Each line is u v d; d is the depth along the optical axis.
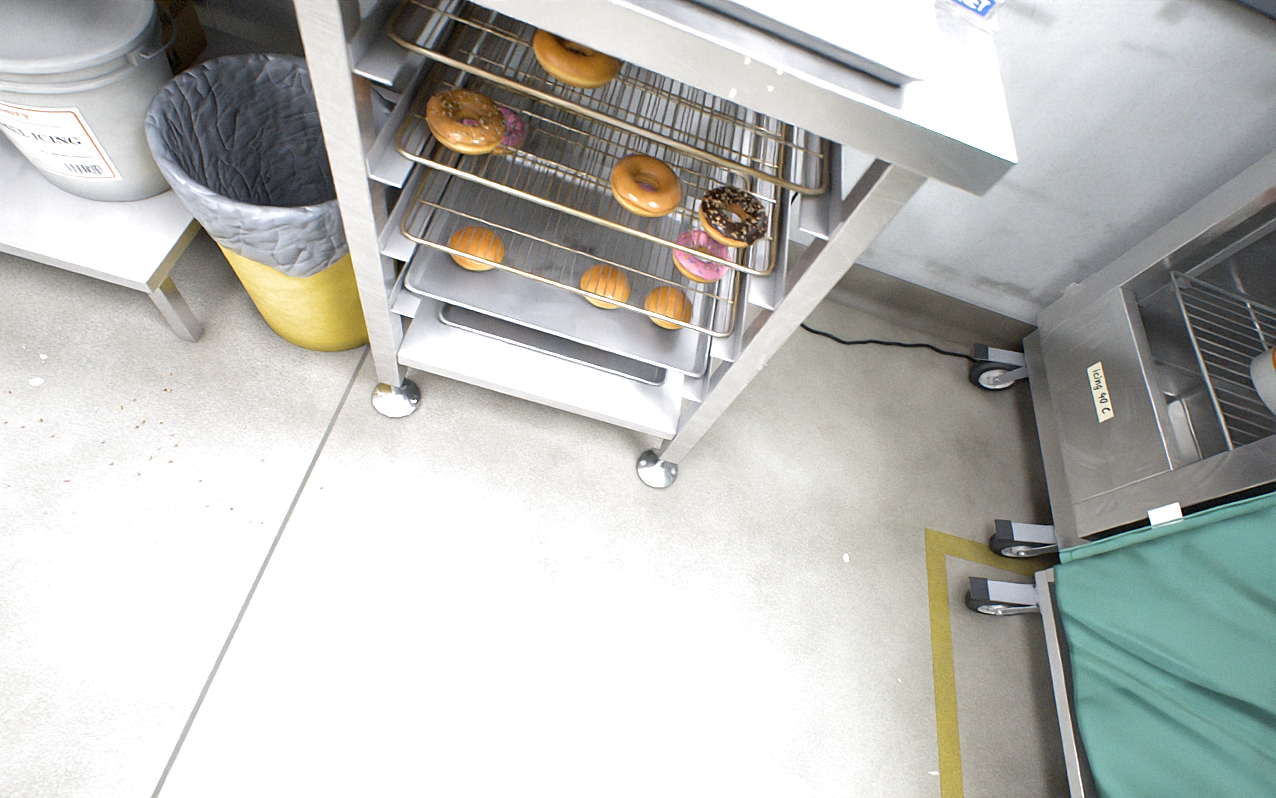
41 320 1.075
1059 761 1.239
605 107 1.299
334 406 1.150
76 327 1.086
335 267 0.971
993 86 0.518
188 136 0.903
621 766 1.019
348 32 0.543
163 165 0.805
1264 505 0.867
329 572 1.026
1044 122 1.173
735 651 1.156
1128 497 1.113
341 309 1.077
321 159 1.095
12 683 0.856
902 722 1.185
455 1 1.159
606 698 1.058
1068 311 1.366
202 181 0.951
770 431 1.400
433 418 1.193
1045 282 1.514
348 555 1.045
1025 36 1.051
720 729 1.087
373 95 0.959
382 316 0.913
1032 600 1.221
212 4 1.245
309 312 1.059
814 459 1.400
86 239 0.957
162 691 0.897
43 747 0.836
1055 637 1.149
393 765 0.934
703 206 0.760
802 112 0.469
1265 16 0.970
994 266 1.497
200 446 1.056
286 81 0.967
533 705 1.022
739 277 0.938
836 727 1.145
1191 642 0.898
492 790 0.955
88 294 1.116
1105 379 1.227
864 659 1.220
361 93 0.604
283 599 0.990
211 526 1.008
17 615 0.890
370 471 1.116
